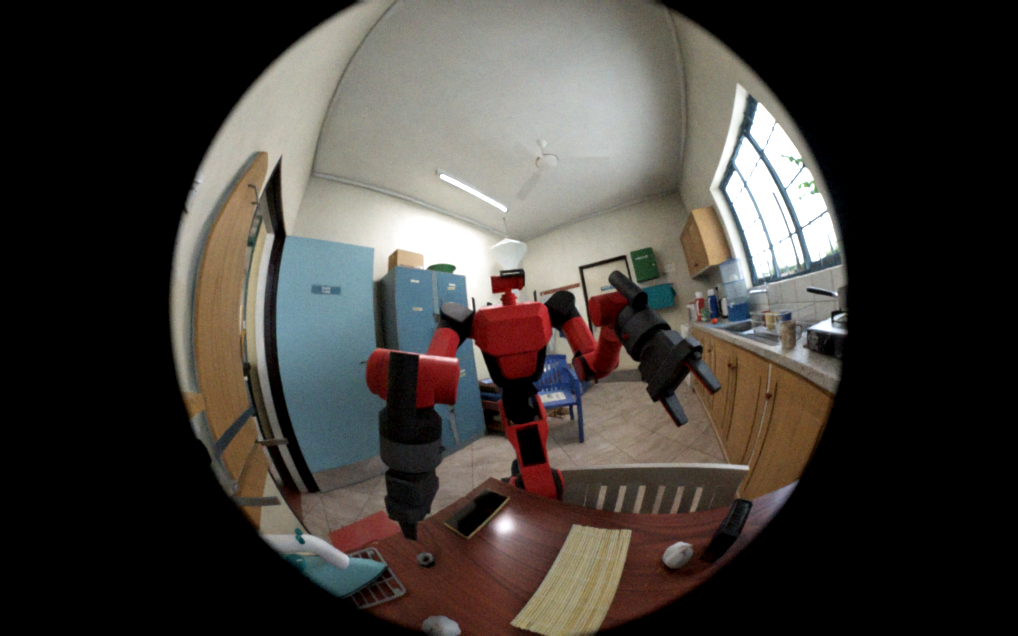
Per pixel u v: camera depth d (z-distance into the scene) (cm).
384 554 11.9
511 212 285.1
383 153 129.0
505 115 119.0
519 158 175.3
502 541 20.3
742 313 89.4
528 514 27.7
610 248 290.6
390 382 17.3
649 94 76.7
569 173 202.8
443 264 198.3
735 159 61.7
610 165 183.7
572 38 43.7
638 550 10.8
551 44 51.3
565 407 239.7
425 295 168.5
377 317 165.9
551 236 356.5
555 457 135.9
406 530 13.2
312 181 110.1
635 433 137.6
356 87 53.7
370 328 138.9
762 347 36.4
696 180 136.6
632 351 28.3
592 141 149.0
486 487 38.4
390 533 31.0
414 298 158.9
